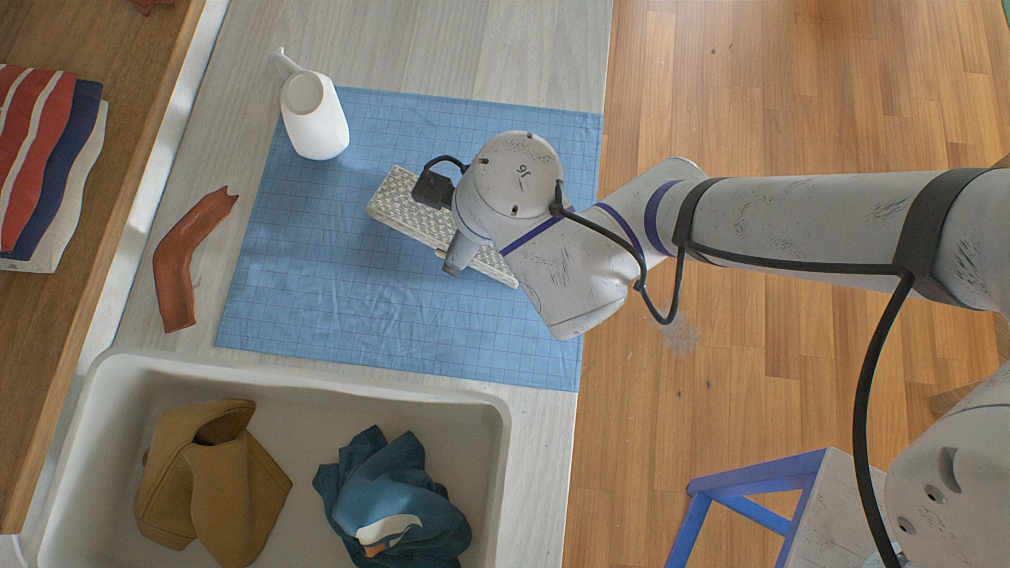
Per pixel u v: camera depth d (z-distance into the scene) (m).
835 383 1.764
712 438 1.714
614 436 1.715
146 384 0.919
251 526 0.865
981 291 0.369
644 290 0.752
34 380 0.509
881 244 0.423
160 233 1.033
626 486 1.672
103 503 0.855
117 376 0.863
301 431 0.926
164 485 0.841
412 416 0.931
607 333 1.809
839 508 0.908
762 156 2.000
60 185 0.529
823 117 2.049
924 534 0.235
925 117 2.052
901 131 2.034
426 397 0.832
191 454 0.832
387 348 0.970
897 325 1.819
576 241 0.718
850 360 1.785
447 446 0.920
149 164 1.014
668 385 1.761
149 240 1.029
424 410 0.896
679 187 0.678
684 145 2.012
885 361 1.784
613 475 1.681
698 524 1.511
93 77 0.607
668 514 1.649
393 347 0.970
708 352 1.792
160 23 0.628
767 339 1.805
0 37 0.623
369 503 0.783
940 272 0.388
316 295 0.997
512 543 0.881
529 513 0.894
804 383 1.763
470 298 0.997
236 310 0.989
